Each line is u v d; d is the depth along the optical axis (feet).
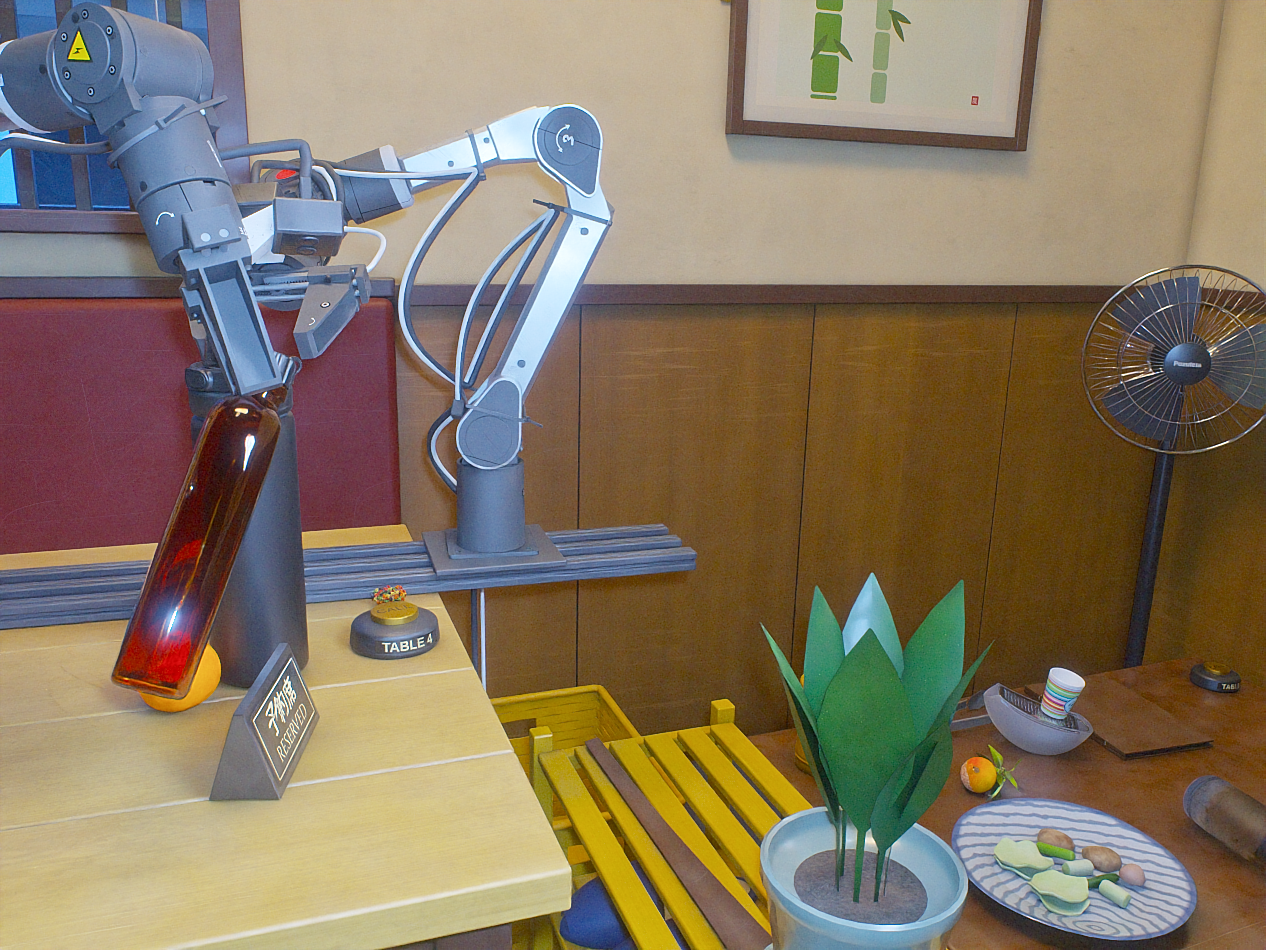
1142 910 3.619
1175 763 4.701
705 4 5.471
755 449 6.237
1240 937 3.543
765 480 6.315
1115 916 3.588
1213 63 6.751
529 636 6.008
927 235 6.299
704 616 6.398
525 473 5.755
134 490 4.902
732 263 5.888
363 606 3.128
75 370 4.690
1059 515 7.231
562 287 3.187
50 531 4.816
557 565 3.321
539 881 1.875
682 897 3.095
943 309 6.471
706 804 3.593
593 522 5.975
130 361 4.761
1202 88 6.769
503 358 3.233
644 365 5.850
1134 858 3.906
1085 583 7.480
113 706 2.460
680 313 5.850
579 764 4.005
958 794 4.402
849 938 2.304
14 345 4.580
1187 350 6.137
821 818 2.751
